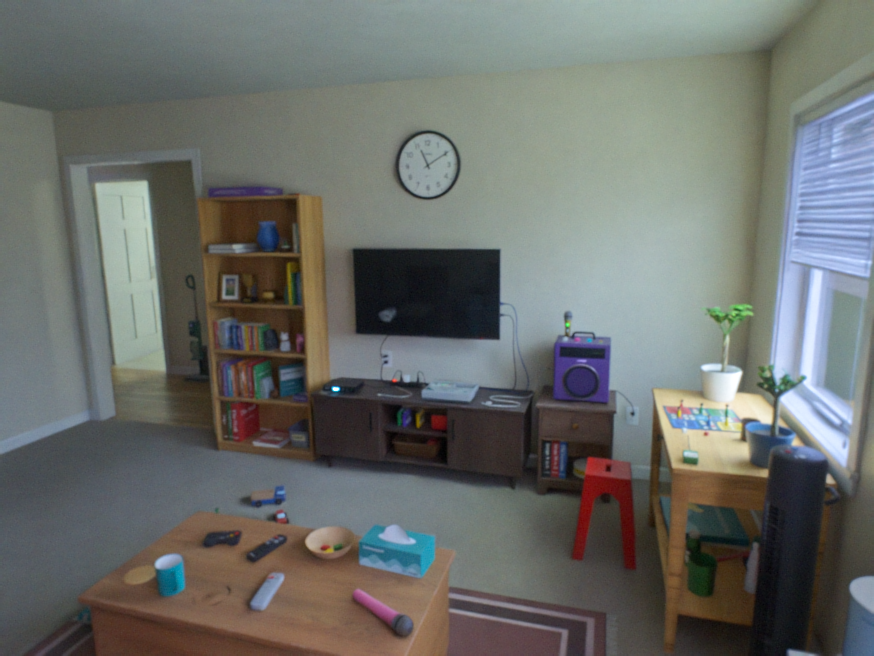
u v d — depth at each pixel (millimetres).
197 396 5388
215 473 3719
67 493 3460
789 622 1645
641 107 3204
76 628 2286
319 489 3479
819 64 2282
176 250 5949
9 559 2776
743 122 3076
